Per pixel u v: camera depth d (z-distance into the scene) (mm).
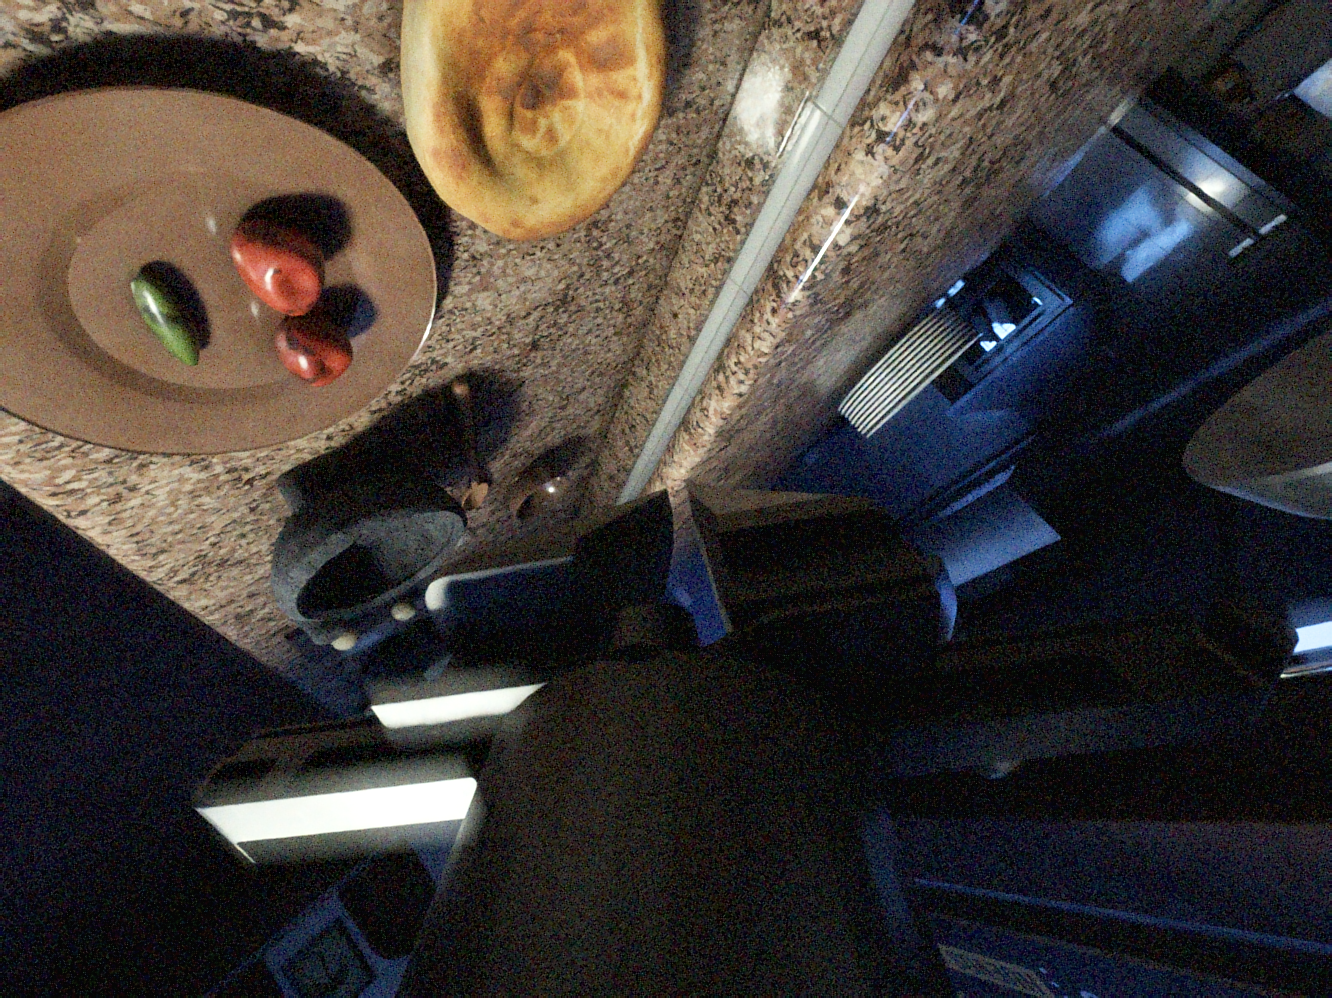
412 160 352
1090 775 695
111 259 277
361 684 1045
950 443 4101
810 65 459
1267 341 2691
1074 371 2946
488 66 315
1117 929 733
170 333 310
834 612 69
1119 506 3512
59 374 294
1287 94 2765
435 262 427
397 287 402
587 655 85
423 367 511
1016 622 3301
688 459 422
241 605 607
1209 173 2556
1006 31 200
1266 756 551
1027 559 3918
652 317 749
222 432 392
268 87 272
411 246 379
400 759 90
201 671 2263
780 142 509
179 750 2692
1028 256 2705
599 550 95
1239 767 562
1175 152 2598
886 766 73
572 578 83
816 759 52
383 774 87
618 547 105
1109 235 2906
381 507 473
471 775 78
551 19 312
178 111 242
